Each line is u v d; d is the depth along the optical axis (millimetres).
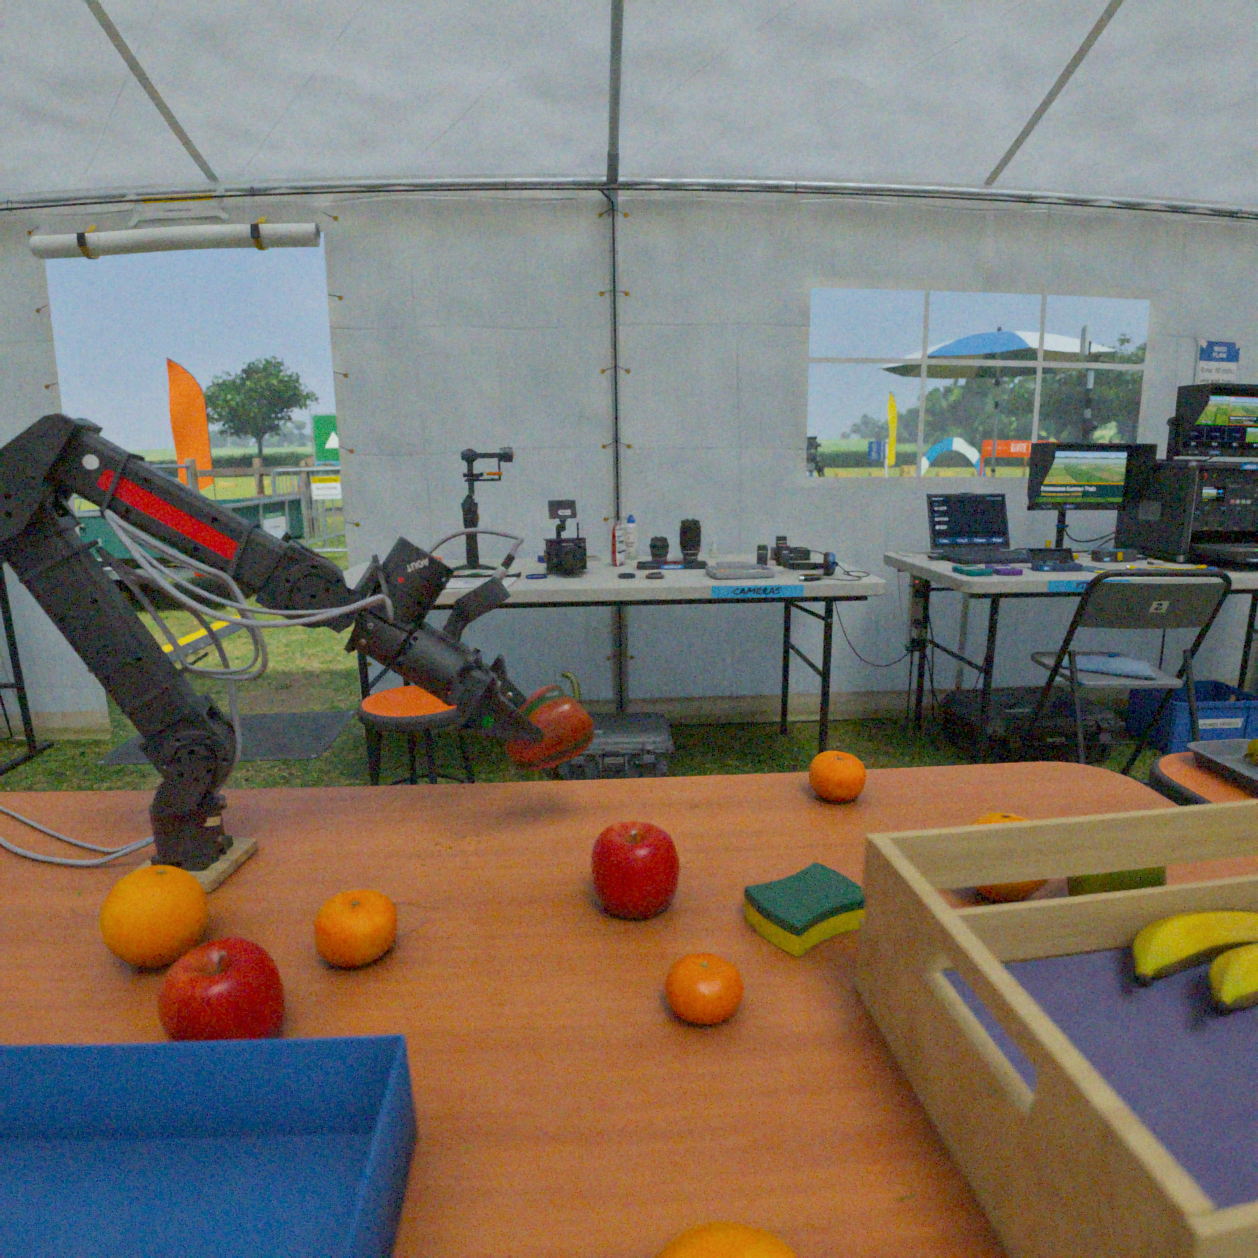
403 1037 412
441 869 725
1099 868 548
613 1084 467
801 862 731
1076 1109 303
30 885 685
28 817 823
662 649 3279
